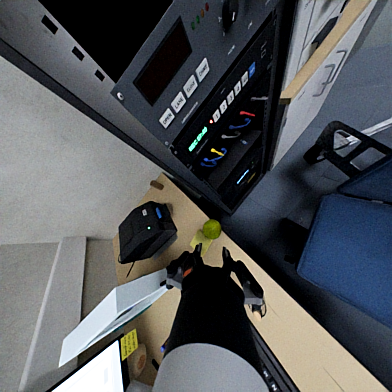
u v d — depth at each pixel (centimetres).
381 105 77.2
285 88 44.2
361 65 92.9
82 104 13.1
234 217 106.3
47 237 50.5
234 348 5.8
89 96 14.5
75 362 30.4
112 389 24.4
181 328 7.0
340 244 38.8
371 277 33.5
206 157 37.0
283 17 26.5
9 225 40.4
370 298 31.9
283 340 22.2
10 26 9.4
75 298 40.4
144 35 35.9
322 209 45.3
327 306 60.4
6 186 35.2
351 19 40.8
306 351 20.3
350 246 37.7
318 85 55.1
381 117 75.1
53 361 28.6
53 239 52.6
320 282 38.5
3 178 34.0
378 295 31.5
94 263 57.4
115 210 65.9
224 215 112.4
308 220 77.3
